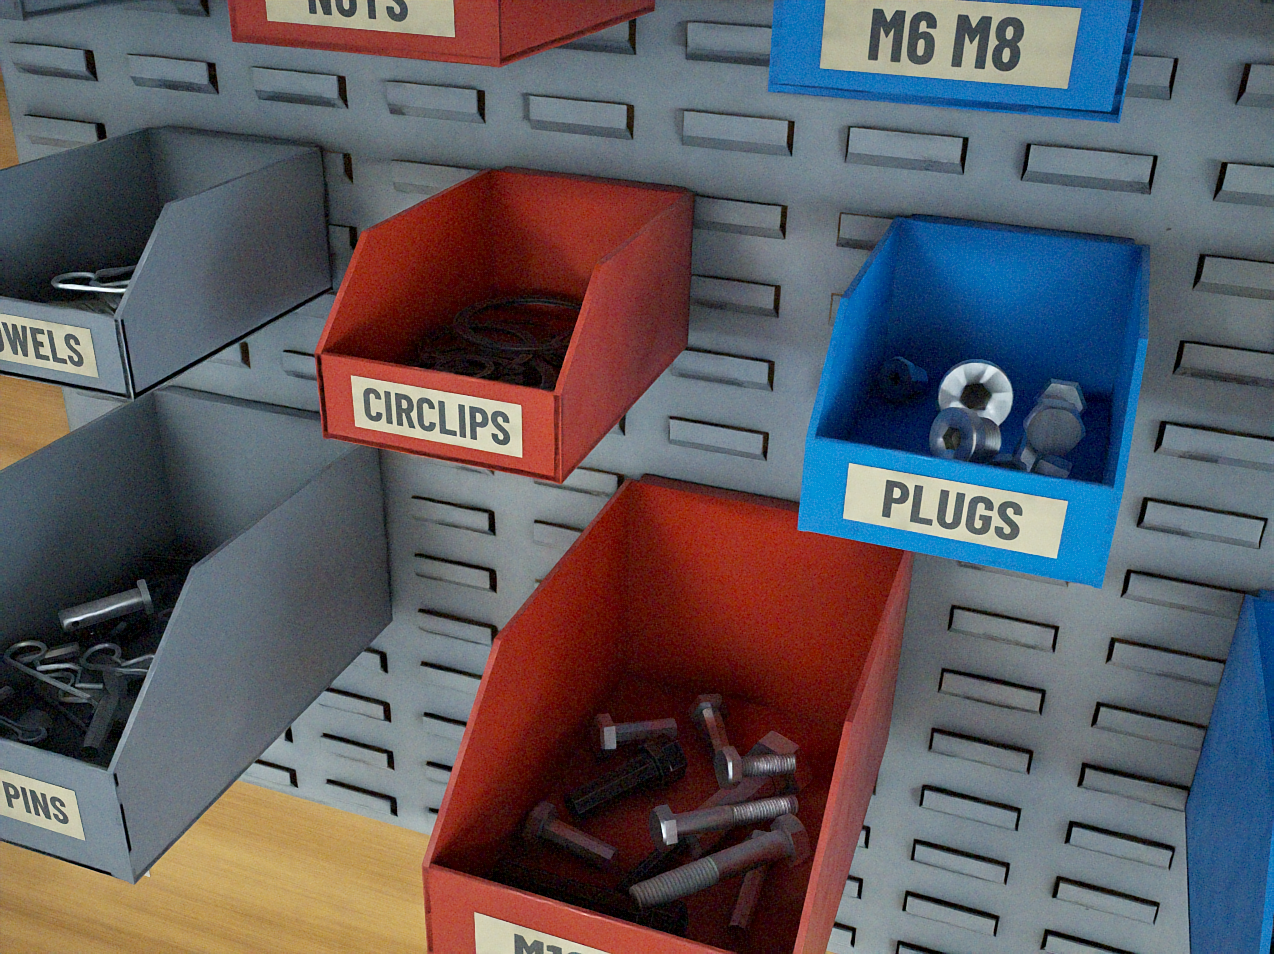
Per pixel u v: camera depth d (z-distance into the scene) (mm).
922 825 701
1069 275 542
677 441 649
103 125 709
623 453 668
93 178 640
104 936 1036
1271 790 457
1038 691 657
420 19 429
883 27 381
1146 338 432
